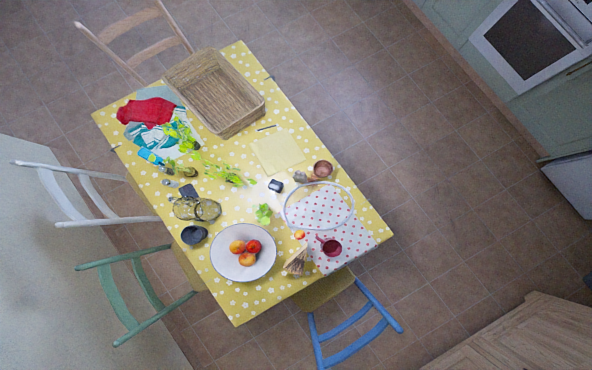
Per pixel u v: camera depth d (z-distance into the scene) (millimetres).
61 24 1943
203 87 1090
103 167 1806
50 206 1431
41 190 1449
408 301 1710
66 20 1948
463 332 1689
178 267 1723
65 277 1236
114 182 1793
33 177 1459
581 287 1735
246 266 936
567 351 1236
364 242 1014
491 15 1459
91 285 1332
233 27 1955
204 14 1966
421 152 1843
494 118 1882
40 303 1067
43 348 975
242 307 982
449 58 1940
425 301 1711
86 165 1806
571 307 1449
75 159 1811
